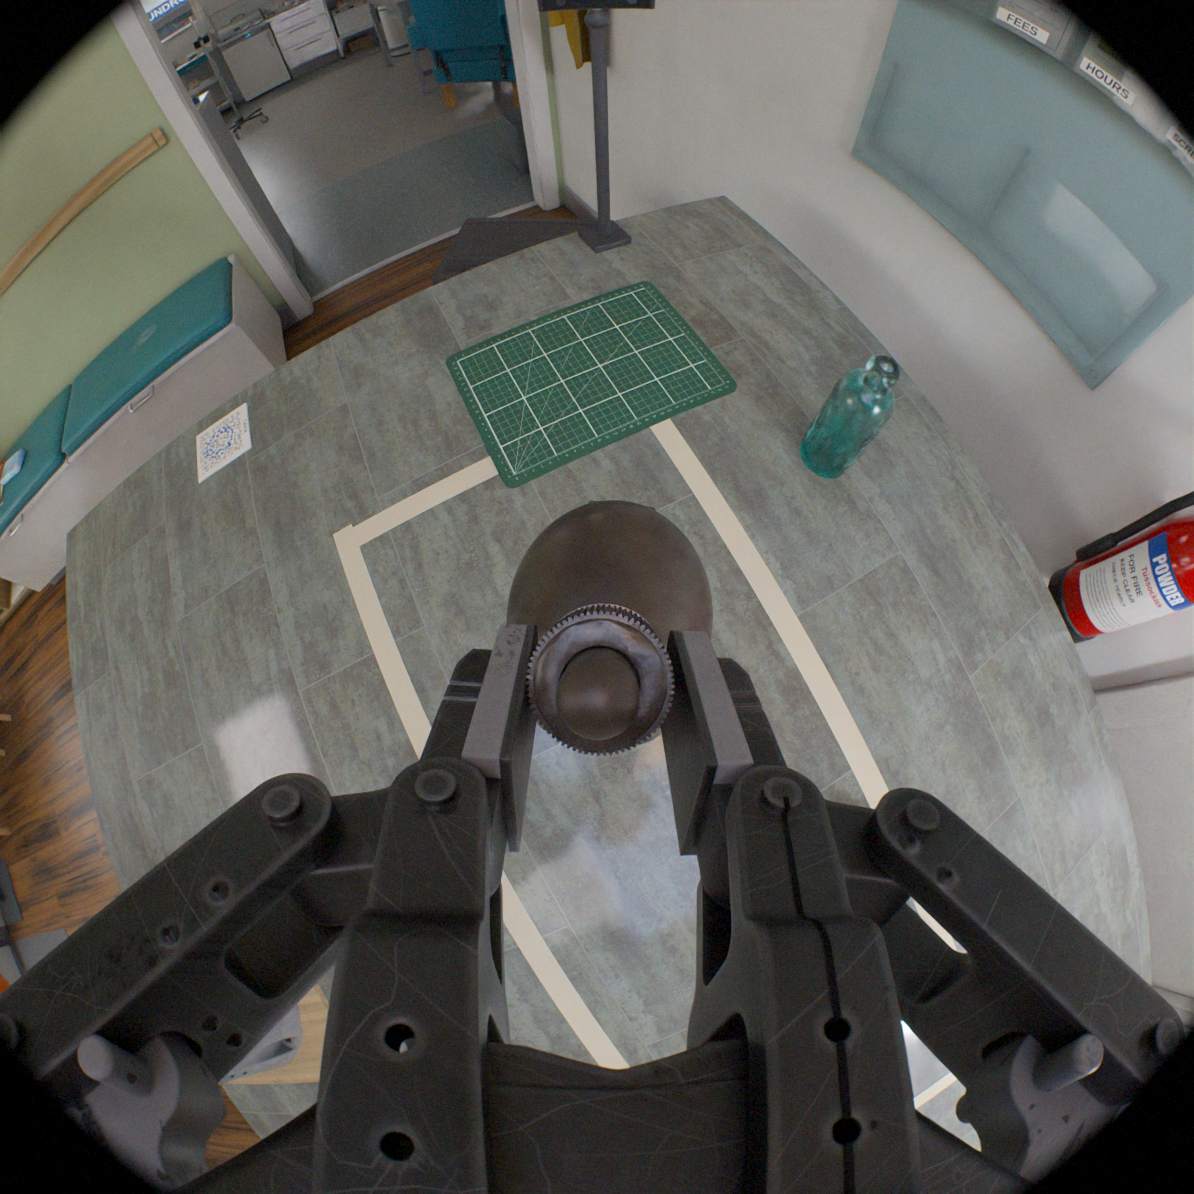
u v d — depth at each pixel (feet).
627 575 0.356
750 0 1.449
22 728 3.757
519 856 1.388
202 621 1.639
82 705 1.551
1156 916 1.424
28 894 3.061
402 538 1.690
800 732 1.456
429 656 1.571
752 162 2.500
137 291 3.360
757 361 1.846
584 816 1.418
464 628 1.593
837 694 1.481
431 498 1.726
